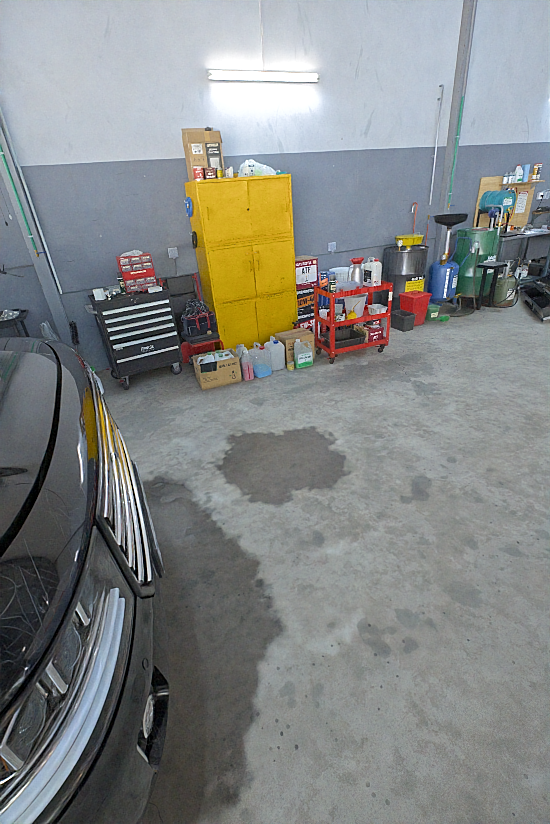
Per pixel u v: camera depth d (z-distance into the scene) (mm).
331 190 4713
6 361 1277
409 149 4910
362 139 4608
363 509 2232
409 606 1699
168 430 3176
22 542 645
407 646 1552
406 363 3996
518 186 5854
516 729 1291
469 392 3355
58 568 630
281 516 2233
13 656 511
